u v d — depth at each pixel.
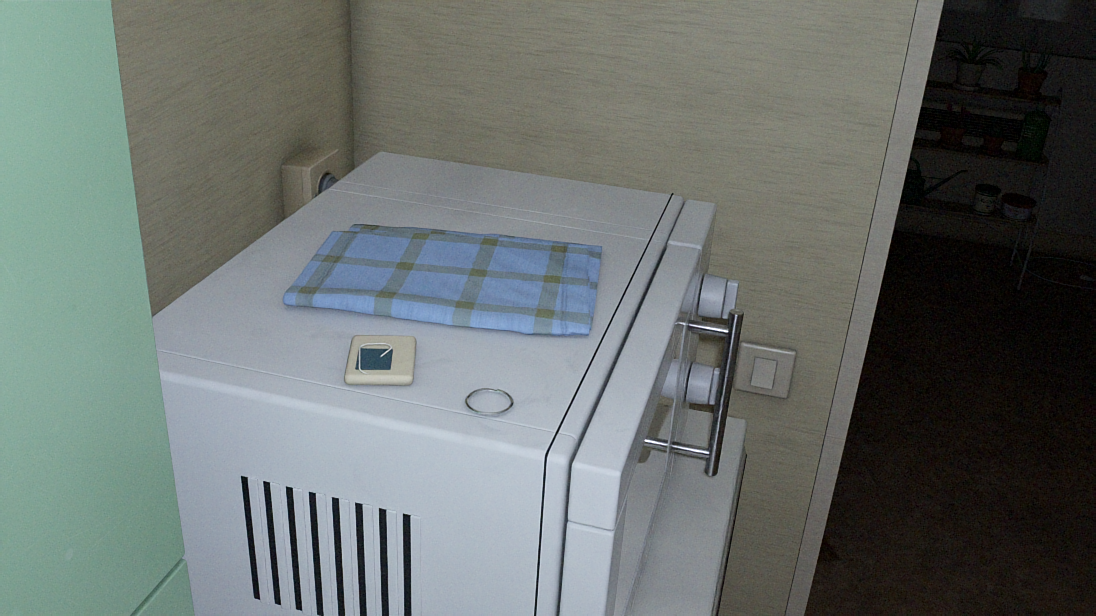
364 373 0.636
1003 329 4.077
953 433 3.374
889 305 4.211
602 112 1.341
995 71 4.542
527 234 0.863
